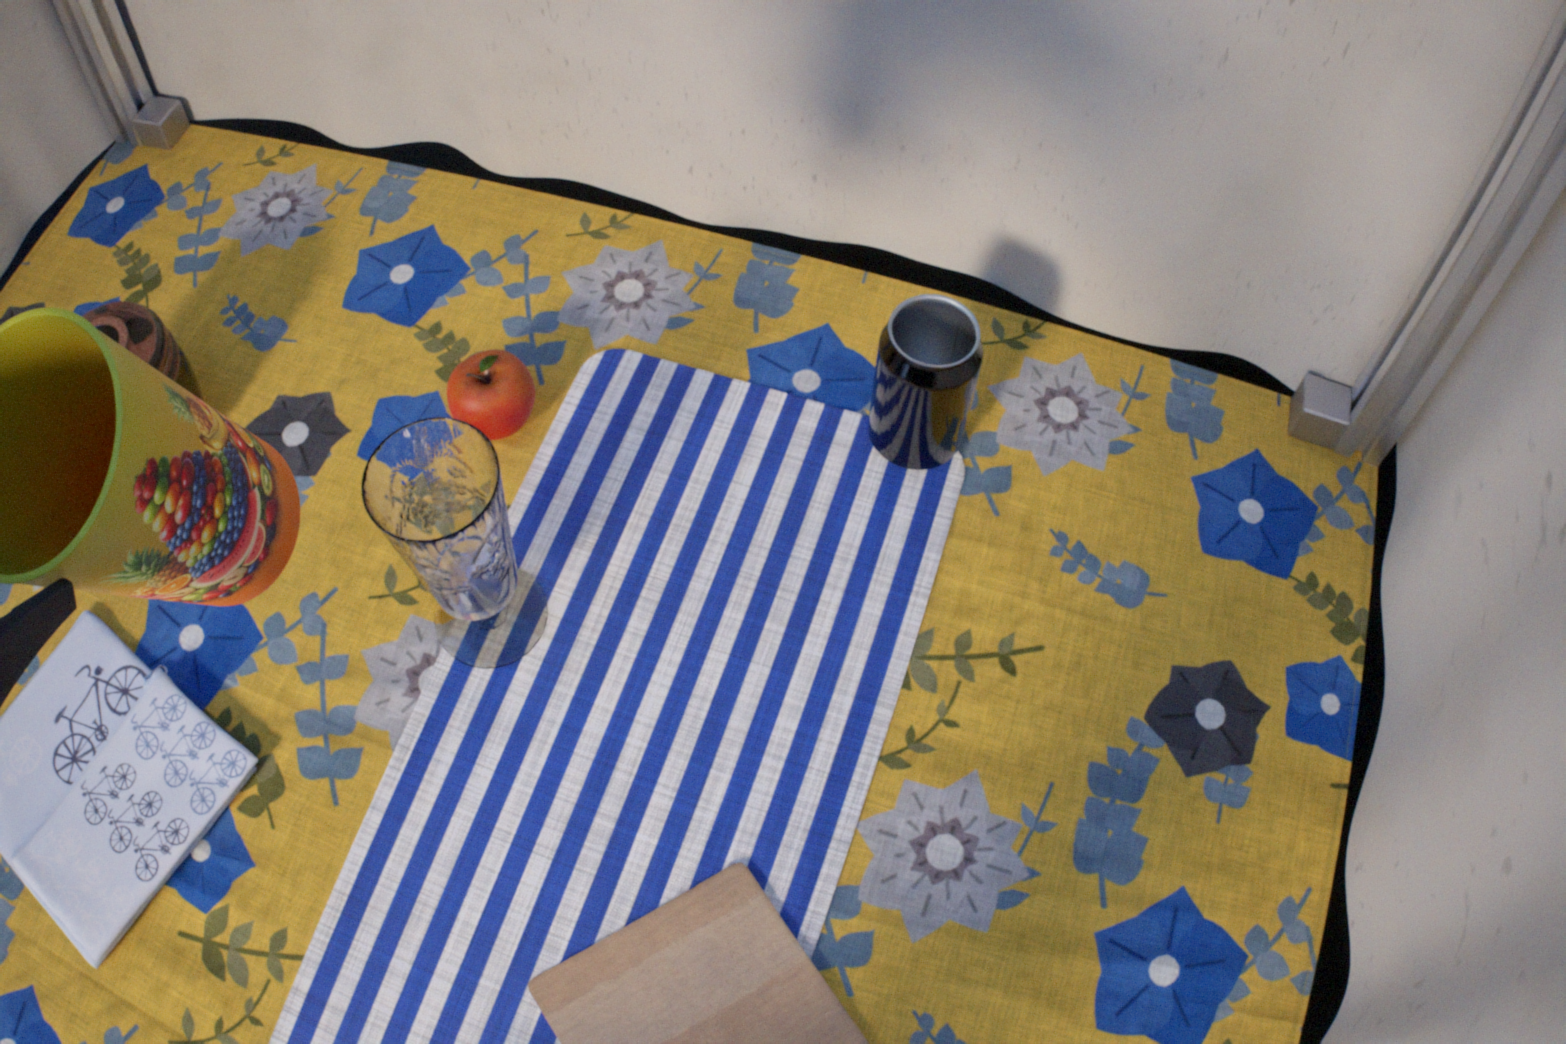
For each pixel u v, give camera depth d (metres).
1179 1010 0.631
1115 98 0.707
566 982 0.640
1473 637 0.608
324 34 0.887
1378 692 1.153
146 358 0.741
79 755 0.700
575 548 0.790
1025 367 0.870
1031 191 0.812
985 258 0.893
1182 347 0.879
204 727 0.701
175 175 0.988
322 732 0.723
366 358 0.874
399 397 0.856
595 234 0.936
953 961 0.653
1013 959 0.652
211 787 0.684
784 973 0.645
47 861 0.649
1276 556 0.789
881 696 0.738
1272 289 0.805
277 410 0.850
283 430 0.841
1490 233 0.612
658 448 0.830
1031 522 0.803
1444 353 0.706
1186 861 0.680
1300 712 0.729
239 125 1.779
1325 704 0.731
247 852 0.679
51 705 0.712
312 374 0.867
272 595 0.772
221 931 0.651
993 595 0.776
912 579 0.779
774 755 0.718
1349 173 0.692
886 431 0.791
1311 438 0.832
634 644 0.755
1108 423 0.845
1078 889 0.674
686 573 0.781
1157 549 0.792
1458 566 0.659
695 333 0.884
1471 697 0.573
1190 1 0.624
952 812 0.701
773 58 0.785
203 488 0.337
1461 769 0.554
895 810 0.702
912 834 0.694
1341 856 1.097
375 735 0.723
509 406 0.797
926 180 0.844
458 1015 0.631
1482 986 0.449
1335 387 0.820
